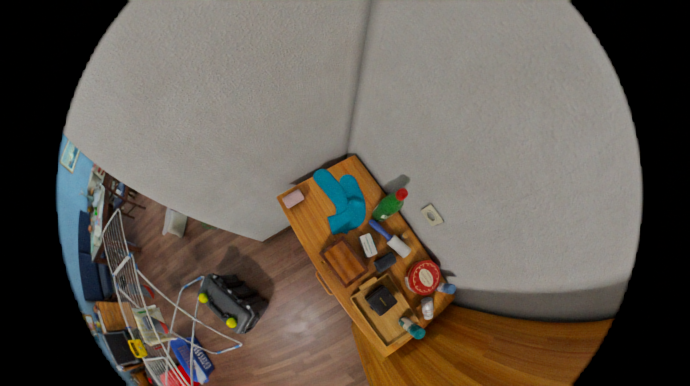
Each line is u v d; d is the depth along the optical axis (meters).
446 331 0.536
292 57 0.335
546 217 0.200
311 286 1.362
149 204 1.354
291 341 1.138
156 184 0.315
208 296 0.851
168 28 0.080
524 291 0.284
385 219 0.698
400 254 0.676
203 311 1.083
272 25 0.229
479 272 0.463
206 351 0.887
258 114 0.429
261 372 0.936
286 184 0.873
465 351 0.355
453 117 0.326
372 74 0.463
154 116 0.195
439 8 0.172
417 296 0.642
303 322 1.227
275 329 1.164
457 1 0.133
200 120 0.310
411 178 0.594
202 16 0.115
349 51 0.403
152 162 0.263
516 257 0.302
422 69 0.316
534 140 0.181
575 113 0.080
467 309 0.573
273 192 0.856
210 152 0.411
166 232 1.294
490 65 0.182
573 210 0.132
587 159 0.083
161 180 0.325
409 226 0.781
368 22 0.328
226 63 0.244
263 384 0.868
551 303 0.181
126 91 0.090
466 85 0.252
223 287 0.943
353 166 0.843
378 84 0.470
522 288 0.292
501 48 0.142
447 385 0.255
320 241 0.698
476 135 0.298
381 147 0.657
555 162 0.153
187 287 1.136
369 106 0.575
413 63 0.324
